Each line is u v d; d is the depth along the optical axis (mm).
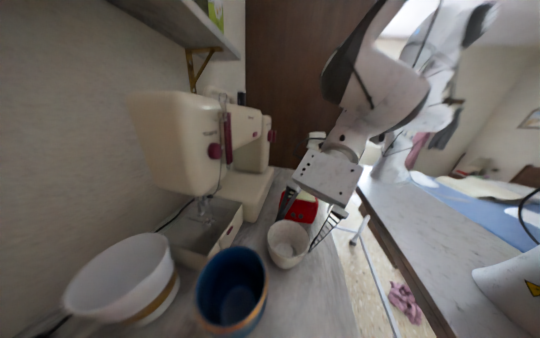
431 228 340
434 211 418
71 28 140
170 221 300
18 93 116
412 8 1211
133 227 251
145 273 180
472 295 192
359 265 996
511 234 733
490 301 184
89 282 123
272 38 560
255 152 400
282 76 621
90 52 159
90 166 179
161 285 143
